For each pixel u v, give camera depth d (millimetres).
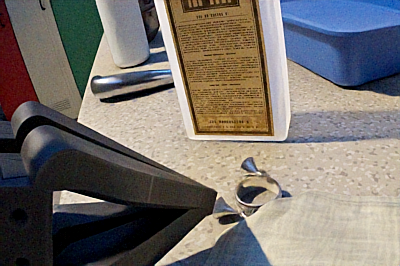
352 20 376
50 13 1843
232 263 113
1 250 53
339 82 220
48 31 1897
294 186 148
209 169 174
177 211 109
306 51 245
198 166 178
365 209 120
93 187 65
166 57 374
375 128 172
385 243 96
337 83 224
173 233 103
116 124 245
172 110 245
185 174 174
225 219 140
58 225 95
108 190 68
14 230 54
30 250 58
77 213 102
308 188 145
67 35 1946
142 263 89
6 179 54
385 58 208
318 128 186
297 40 251
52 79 2061
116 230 96
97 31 1987
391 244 94
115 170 68
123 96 286
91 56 2058
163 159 191
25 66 1970
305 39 237
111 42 352
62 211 102
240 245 119
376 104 195
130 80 276
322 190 141
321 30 199
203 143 197
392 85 213
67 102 2168
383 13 396
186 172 176
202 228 138
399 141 157
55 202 1524
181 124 223
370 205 122
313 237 110
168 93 276
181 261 124
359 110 193
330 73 224
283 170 160
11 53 1892
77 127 95
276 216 123
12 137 79
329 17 403
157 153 198
